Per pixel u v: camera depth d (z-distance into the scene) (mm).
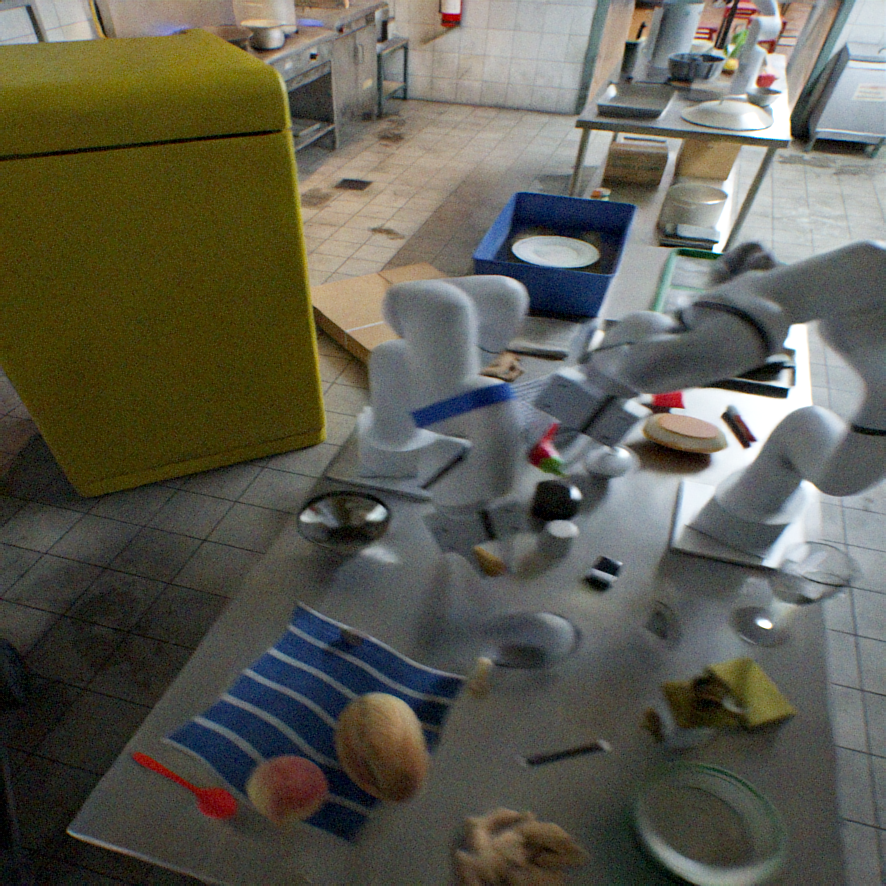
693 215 3302
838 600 2009
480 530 920
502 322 868
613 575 1055
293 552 1091
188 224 1680
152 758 845
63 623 1897
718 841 751
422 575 1062
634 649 973
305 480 2335
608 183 3923
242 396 2160
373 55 4924
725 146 3854
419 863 765
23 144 1421
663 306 1692
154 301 1801
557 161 4733
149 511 2215
